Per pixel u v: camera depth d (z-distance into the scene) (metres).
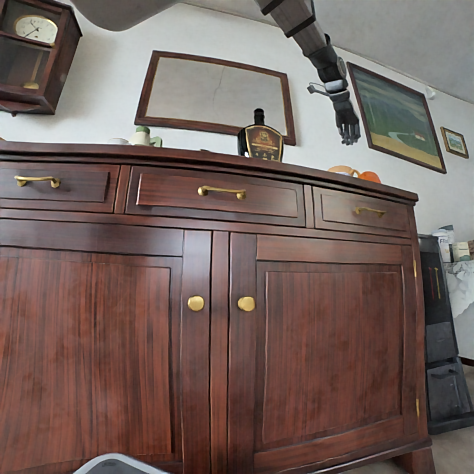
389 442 0.542
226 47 1.202
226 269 0.526
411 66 1.565
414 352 0.613
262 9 0.436
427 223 1.324
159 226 0.510
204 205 0.536
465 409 0.760
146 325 0.467
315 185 0.619
